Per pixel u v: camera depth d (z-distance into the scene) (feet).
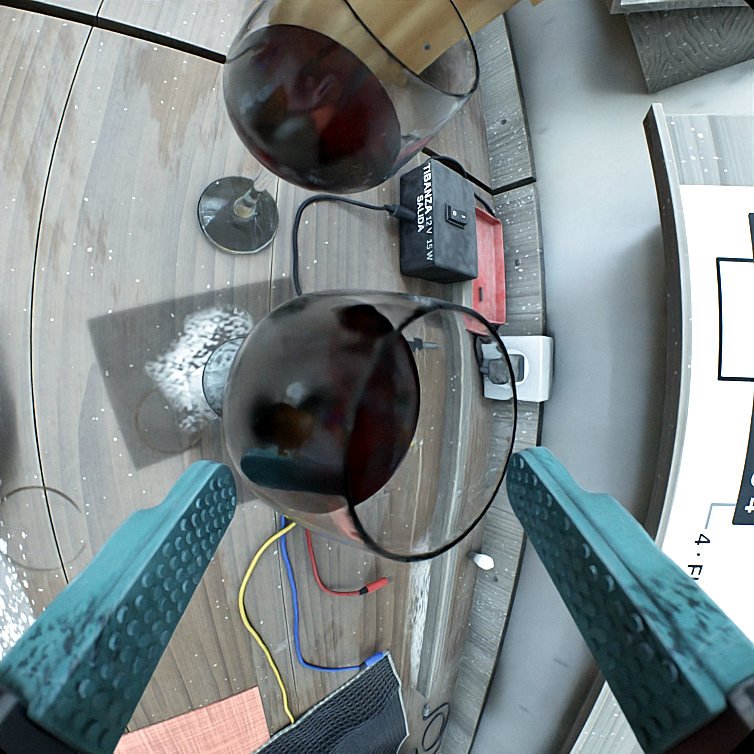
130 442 0.617
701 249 0.521
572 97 1.104
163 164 0.612
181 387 0.685
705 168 0.494
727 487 0.505
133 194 0.582
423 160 1.146
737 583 0.473
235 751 0.720
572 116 1.126
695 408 0.547
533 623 1.326
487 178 1.437
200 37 0.601
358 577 1.041
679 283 0.530
